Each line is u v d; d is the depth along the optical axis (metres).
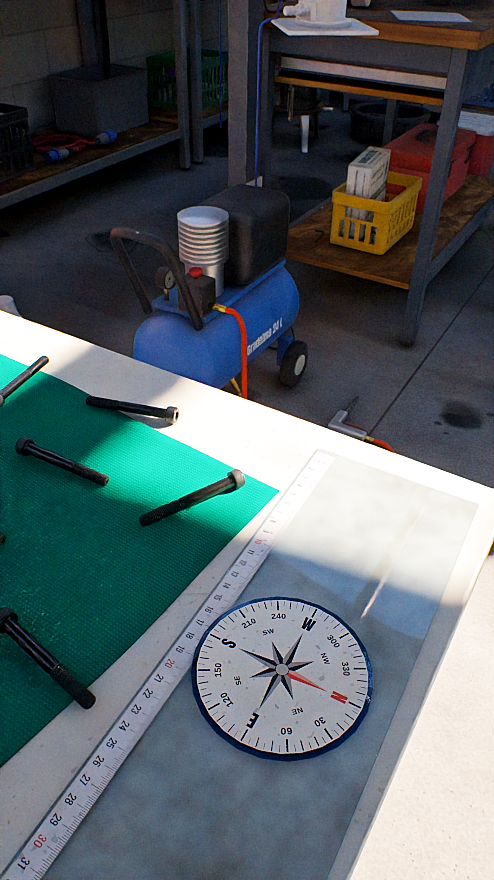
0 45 2.936
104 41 3.170
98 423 0.517
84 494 0.457
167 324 1.515
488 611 1.312
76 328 2.140
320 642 0.365
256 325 1.656
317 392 1.885
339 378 1.942
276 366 1.986
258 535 0.428
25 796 0.303
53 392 0.549
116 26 3.477
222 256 1.520
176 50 3.064
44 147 2.900
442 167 1.748
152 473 0.474
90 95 3.002
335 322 2.198
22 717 0.331
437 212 1.820
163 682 0.347
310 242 2.206
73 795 0.302
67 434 0.507
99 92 3.001
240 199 1.597
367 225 2.100
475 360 2.031
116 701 0.341
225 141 3.818
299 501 0.453
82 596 0.390
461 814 1.016
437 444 1.713
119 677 0.351
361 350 2.065
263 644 0.364
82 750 0.321
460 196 2.582
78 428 0.512
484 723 1.131
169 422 0.516
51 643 0.365
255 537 0.427
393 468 0.484
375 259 2.110
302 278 2.449
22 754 0.318
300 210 2.985
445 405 1.847
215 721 0.329
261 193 1.632
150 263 2.528
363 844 0.301
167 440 0.503
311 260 2.105
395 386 1.915
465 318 2.236
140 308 2.251
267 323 1.695
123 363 0.587
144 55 3.725
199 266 1.506
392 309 2.275
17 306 2.248
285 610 0.381
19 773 0.311
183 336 1.503
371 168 2.021
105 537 0.427
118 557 0.413
